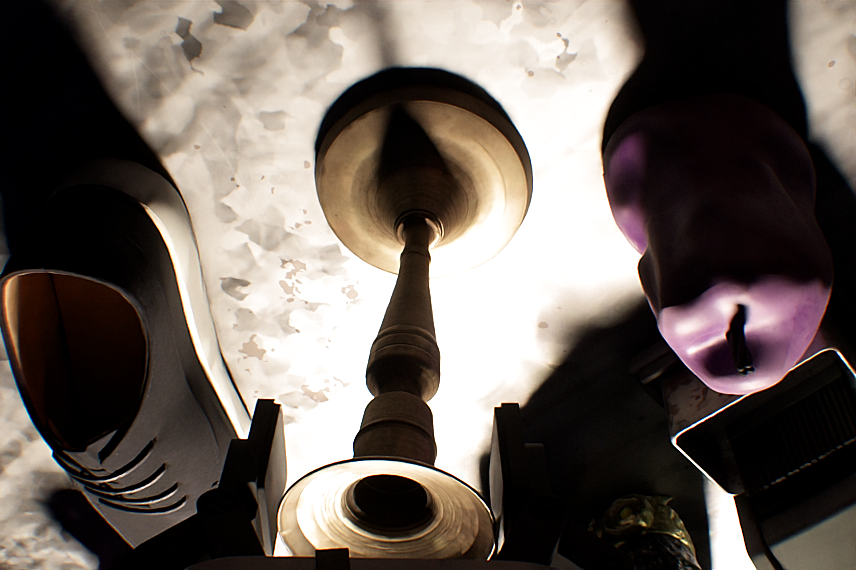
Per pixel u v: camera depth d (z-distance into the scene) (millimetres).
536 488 252
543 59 385
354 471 261
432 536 279
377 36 382
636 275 450
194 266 443
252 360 495
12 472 565
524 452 253
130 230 391
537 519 233
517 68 388
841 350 393
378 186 404
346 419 519
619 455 528
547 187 423
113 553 611
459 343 481
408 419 286
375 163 402
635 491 547
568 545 232
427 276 361
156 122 410
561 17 373
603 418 510
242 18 378
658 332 472
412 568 207
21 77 397
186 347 443
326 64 390
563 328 472
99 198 396
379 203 405
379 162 401
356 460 246
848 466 418
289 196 431
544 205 429
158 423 415
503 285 458
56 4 375
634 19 372
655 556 498
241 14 377
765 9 365
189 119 408
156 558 221
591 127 403
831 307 432
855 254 437
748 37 373
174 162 422
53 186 432
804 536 416
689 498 549
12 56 390
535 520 233
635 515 520
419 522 280
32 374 412
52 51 389
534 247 443
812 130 398
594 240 439
